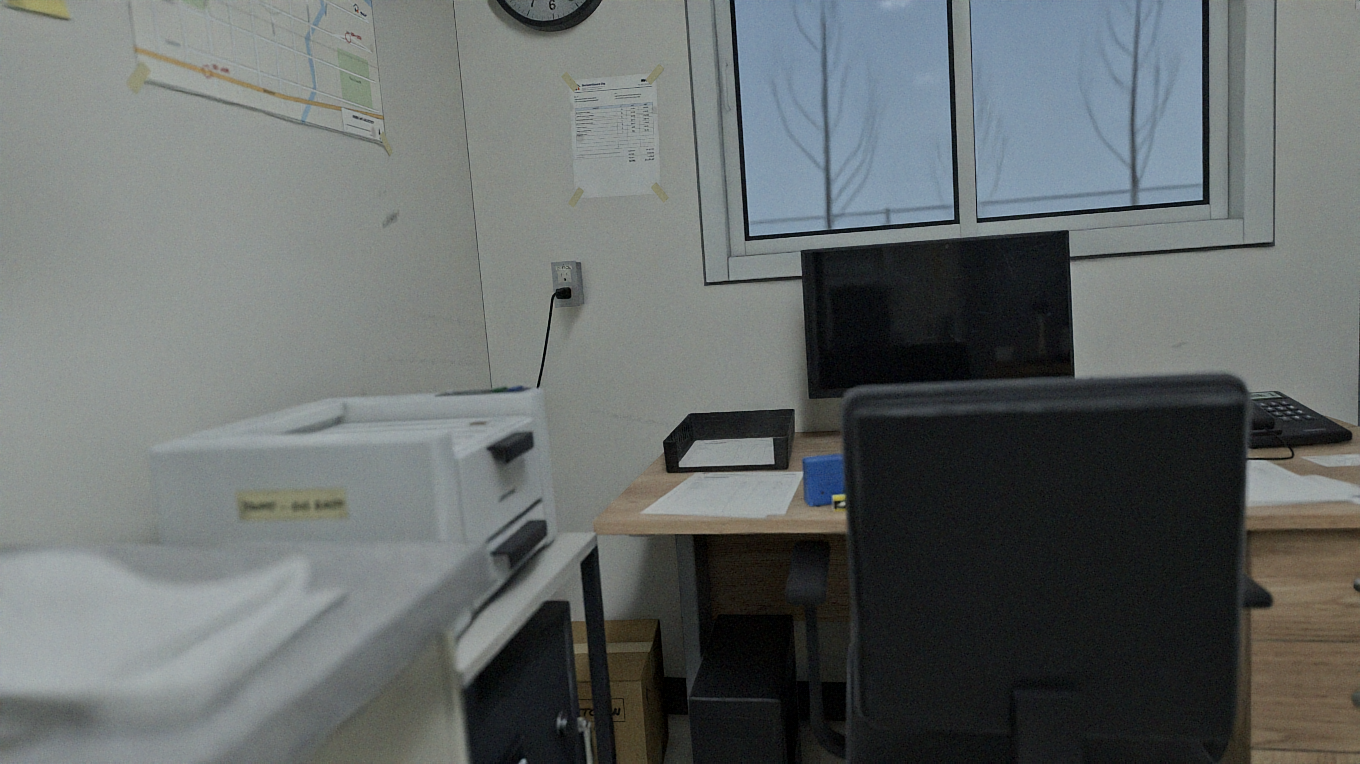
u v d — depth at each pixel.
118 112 1.090
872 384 1.760
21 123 0.962
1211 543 0.888
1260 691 1.219
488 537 1.051
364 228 1.623
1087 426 0.886
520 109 2.036
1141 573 0.908
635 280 2.032
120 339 1.077
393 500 0.941
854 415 0.936
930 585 0.955
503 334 2.118
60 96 1.011
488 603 1.072
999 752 1.103
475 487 1.021
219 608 0.522
